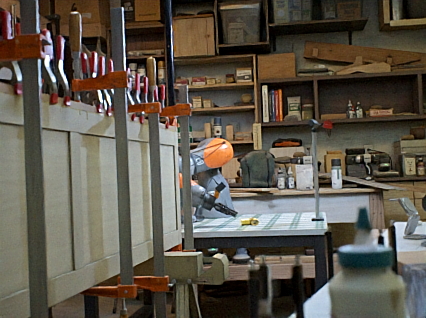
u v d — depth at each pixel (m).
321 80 5.240
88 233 1.653
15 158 1.294
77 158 1.589
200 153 3.510
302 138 5.438
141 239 2.092
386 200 4.813
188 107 2.313
